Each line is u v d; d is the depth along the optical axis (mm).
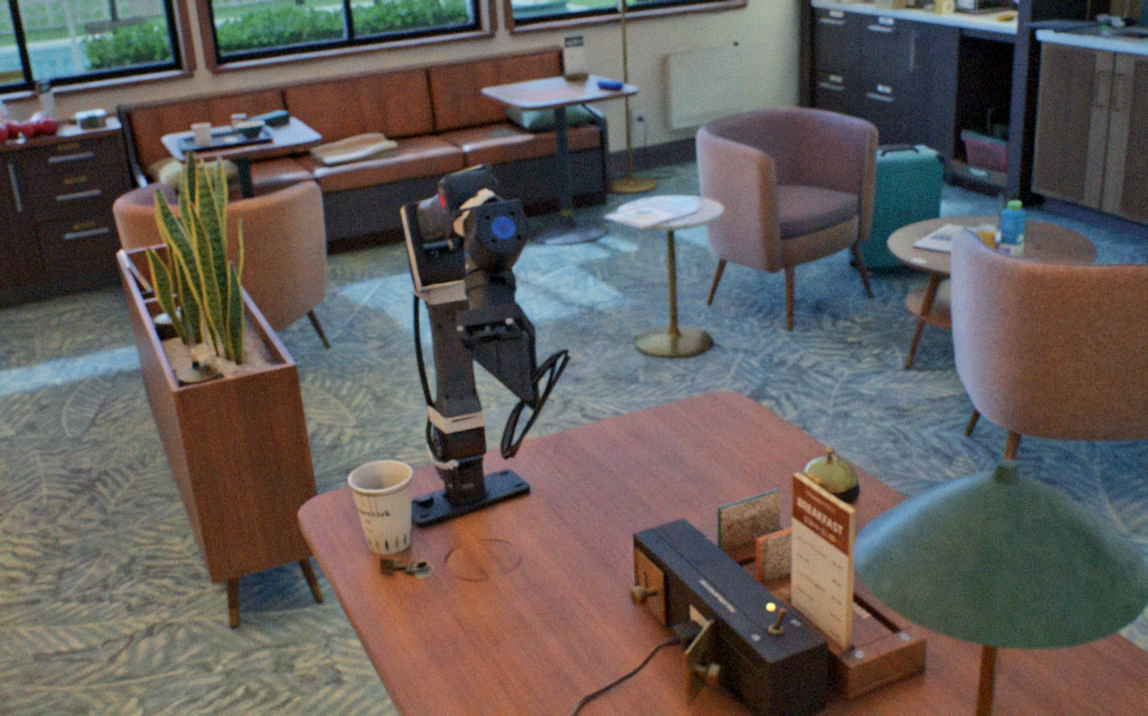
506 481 1847
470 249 1360
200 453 2866
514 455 1370
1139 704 1301
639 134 7262
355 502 1835
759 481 1821
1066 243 4238
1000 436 3833
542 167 6394
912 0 6675
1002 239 4102
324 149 6116
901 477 3628
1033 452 3720
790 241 4718
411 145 6296
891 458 3743
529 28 6714
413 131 6460
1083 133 5650
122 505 3755
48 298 5735
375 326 5101
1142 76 5274
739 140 5024
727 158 4641
